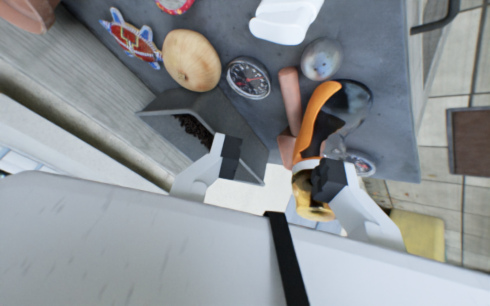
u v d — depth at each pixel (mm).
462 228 2224
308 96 375
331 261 86
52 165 705
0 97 448
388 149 404
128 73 546
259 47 338
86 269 73
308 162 281
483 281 92
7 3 373
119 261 75
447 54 1106
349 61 301
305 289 74
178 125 590
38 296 69
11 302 67
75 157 526
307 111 329
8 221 78
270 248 84
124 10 401
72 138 520
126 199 87
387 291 83
